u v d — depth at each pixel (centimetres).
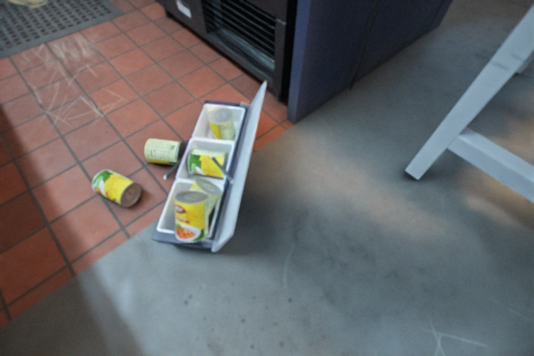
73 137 93.8
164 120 98.6
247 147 74.9
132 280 69.3
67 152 90.4
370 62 108.1
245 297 67.5
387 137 95.8
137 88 107.4
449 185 85.7
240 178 69.2
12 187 83.1
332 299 67.6
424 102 105.5
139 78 110.6
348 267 71.8
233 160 78.7
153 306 66.2
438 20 129.0
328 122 99.2
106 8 138.1
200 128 87.5
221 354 61.2
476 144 65.5
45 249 73.2
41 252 72.7
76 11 136.8
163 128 96.6
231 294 67.9
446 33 131.3
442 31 132.1
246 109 89.6
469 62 119.4
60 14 134.3
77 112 100.1
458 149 68.7
